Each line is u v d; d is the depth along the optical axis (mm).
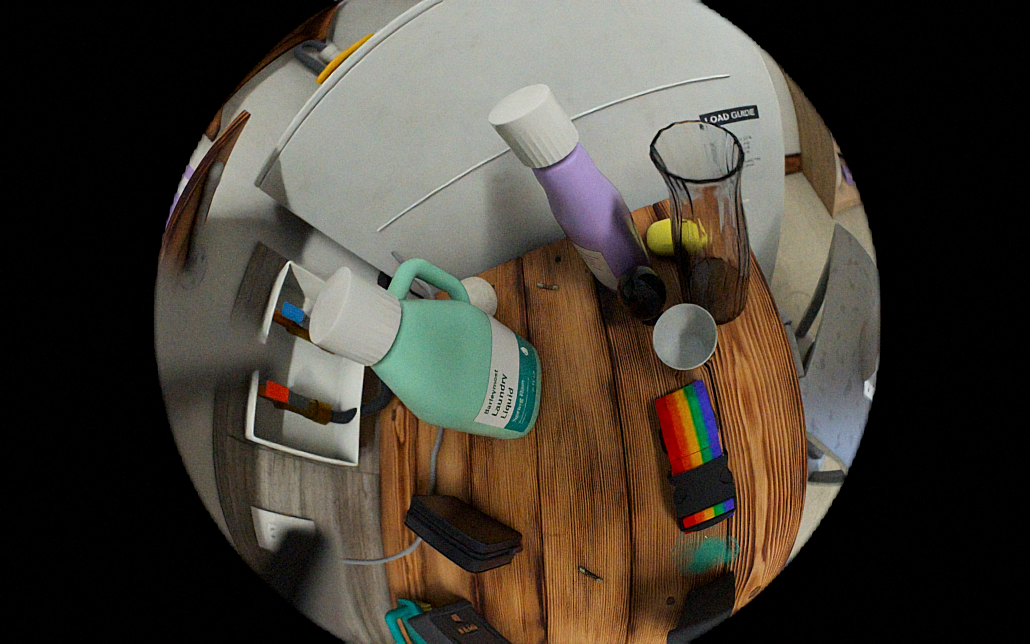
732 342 289
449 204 438
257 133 376
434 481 410
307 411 369
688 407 269
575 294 417
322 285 432
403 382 253
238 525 197
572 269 435
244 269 363
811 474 550
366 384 528
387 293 243
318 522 339
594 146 363
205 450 214
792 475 191
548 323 422
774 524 177
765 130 288
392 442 489
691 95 276
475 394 287
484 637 241
